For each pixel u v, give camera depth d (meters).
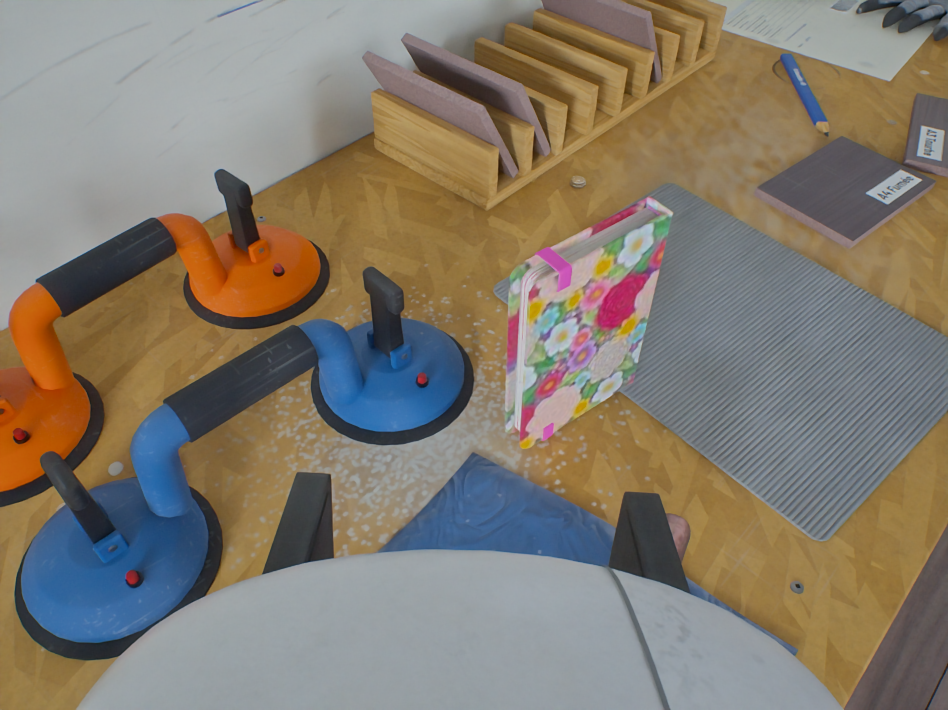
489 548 0.458
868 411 0.529
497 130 0.687
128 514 0.441
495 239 0.657
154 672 0.057
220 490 0.487
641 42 0.766
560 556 0.455
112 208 0.601
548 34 0.828
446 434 0.517
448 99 0.623
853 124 0.785
